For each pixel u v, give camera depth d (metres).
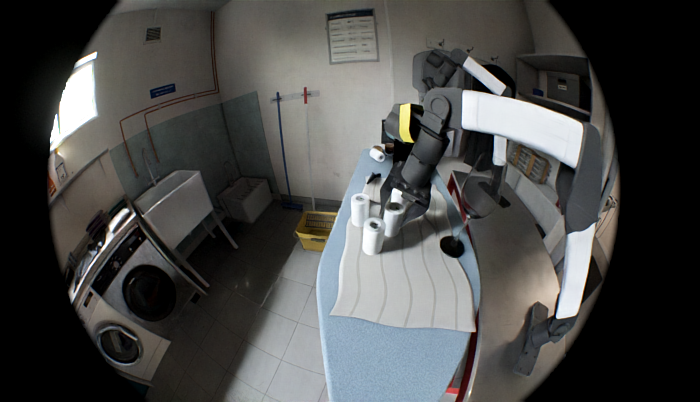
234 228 1.644
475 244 0.339
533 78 0.435
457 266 0.265
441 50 0.724
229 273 1.147
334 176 1.670
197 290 0.860
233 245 1.347
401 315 0.210
